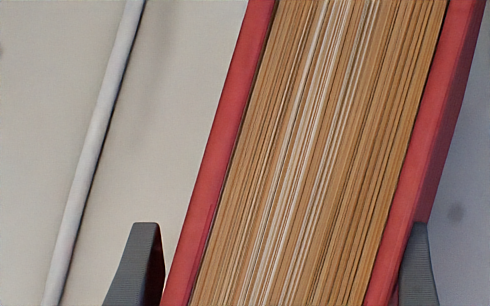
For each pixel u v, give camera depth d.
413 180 0.167
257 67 0.175
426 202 0.239
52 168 0.389
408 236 0.170
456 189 0.374
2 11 0.398
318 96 0.175
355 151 0.173
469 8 0.170
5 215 0.389
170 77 0.389
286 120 0.174
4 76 0.395
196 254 0.169
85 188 0.382
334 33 0.176
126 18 0.388
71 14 0.395
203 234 0.170
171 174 0.384
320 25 0.176
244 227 0.173
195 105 0.387
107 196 0.386
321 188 0.172
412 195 0.167
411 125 0.172
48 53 0.395
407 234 0.167
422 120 0.168
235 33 0.388
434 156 0.190
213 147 0.171
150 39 0.391
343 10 0.176
